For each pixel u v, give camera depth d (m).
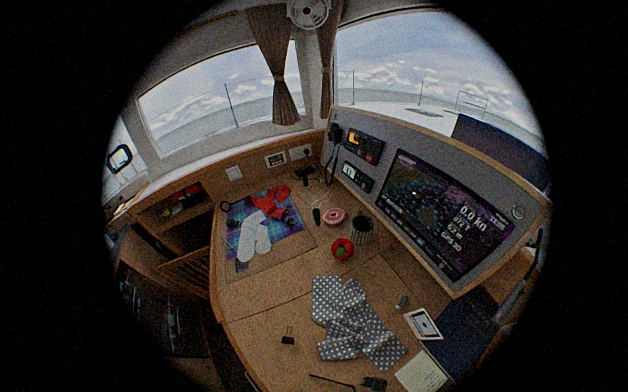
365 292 0.392
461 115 0.593
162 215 0.695
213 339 0.691
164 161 0.717
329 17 0.398
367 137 0.505
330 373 0.227
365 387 0.189
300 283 0.426
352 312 0.343
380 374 0.211
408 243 0.434
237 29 0.415
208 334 0.712
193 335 0.551
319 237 0.557
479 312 0.247
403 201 0.425
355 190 0.649
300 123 0.949
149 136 0.561
